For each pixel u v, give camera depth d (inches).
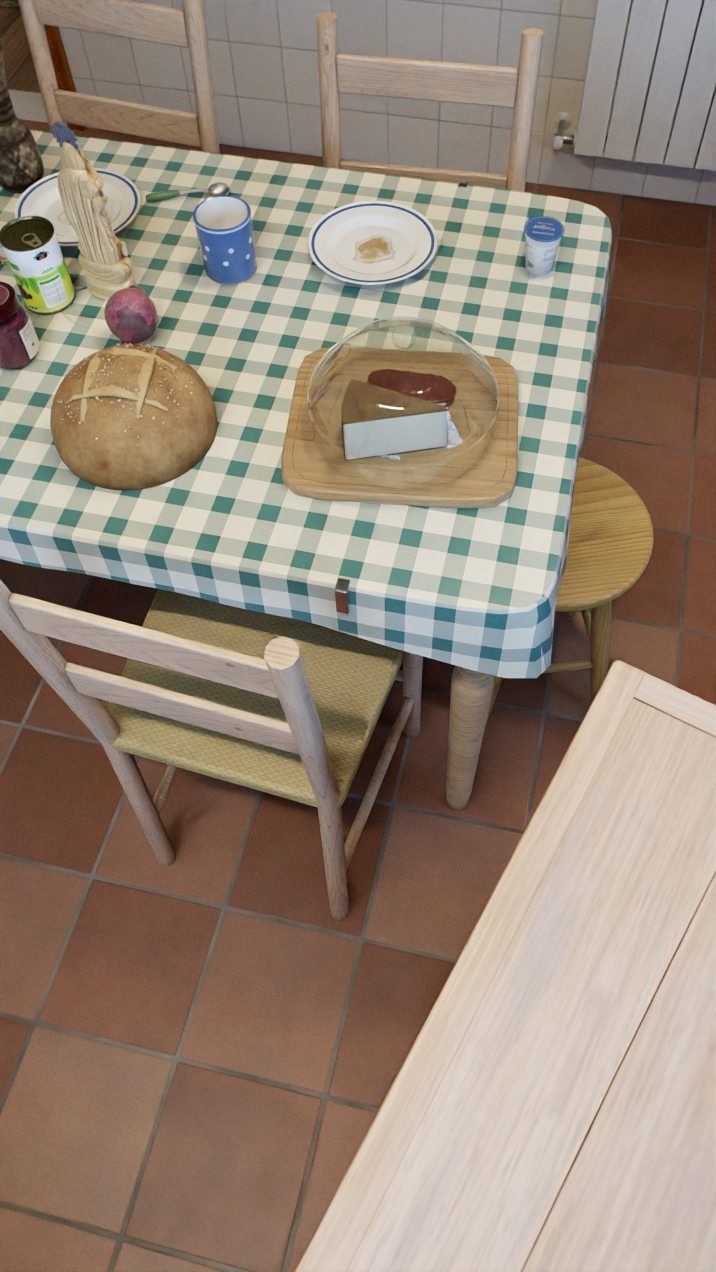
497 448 47.62
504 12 95.51
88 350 52.75
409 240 57.03
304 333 53.27
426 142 108.52
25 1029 62.11
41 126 116.94
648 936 34.86
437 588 44.06
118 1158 58.14
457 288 55.13
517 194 59.77
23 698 75.00
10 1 132.93
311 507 46.69
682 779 38.08
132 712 53.99
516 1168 31.01
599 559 59.47
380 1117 31.84
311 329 53.44
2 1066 60.95
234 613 57.44
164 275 56.04
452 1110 31.92
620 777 38.16
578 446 48.75
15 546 47.50
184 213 59.14
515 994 33.85
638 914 35.28
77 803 70.32
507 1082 32.35
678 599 79.19
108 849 68.44
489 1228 30.15
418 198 59.67
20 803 70.37
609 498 62.04
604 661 67.68
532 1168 31.00
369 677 55.00
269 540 45.65
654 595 79.42
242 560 45.04
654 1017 33.39
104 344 52.99
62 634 40.32
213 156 62.30
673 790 37.84
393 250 56.58
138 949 64.71
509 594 43.84
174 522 46.30
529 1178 30.86
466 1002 33.73
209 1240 55.86
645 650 76.63
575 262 56.23
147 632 38.30
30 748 72.72
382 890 66.63
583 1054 32.79
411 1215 30.36
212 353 52.51
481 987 33.99
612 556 59.58
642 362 94.00
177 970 63.95
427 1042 33.05
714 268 101.37
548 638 45.64
